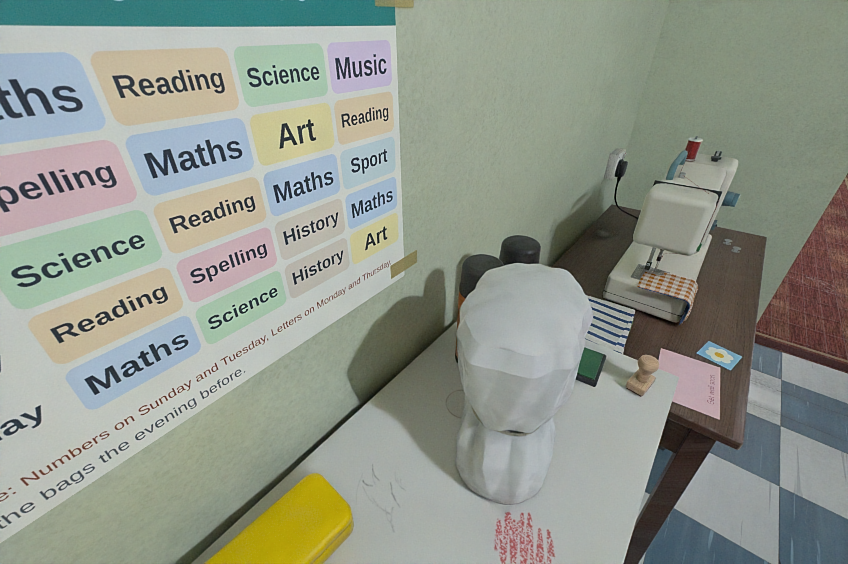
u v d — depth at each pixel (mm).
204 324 357
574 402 584
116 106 258
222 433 417
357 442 532
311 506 427
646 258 1021
